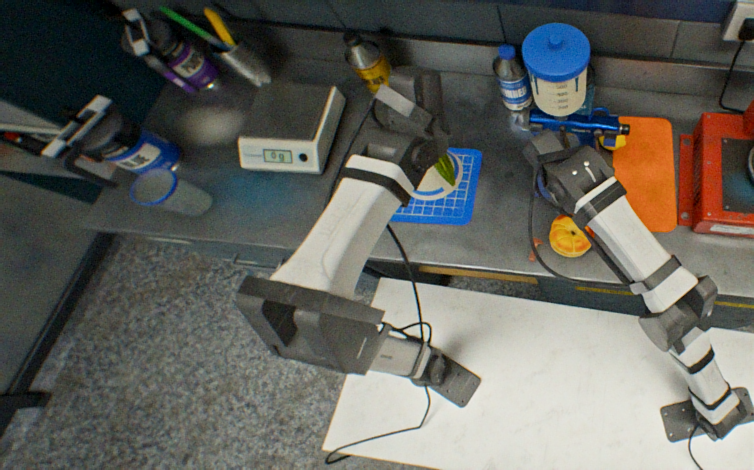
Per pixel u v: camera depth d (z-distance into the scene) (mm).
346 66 1011
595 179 466
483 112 967
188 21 842
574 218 485
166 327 1645
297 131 869
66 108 723
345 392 747
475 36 911
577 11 821
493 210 875
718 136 852
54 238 1543
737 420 612
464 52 937
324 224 387
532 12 831
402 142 440
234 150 919
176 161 894
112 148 785
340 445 715
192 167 902
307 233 850
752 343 789
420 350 599
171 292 1697
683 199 884
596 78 974
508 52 821
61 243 1565
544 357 774
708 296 440
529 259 825
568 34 526
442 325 793
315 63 1013
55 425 1511
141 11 947
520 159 922
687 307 493
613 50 907
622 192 458
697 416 714
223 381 1575
